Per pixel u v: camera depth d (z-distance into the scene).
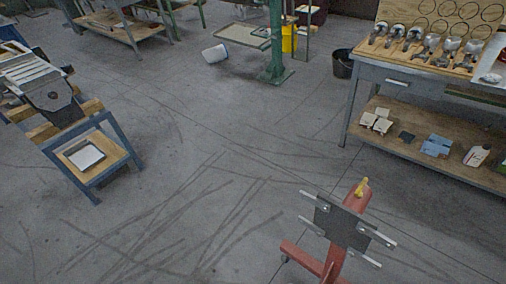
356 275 1.530
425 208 1.789
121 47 4.128
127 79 3.393
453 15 1.543
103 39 4.420
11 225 1.976
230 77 3.210
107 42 4.315
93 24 4.114
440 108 2.495
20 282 1.675
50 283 1.651
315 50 3.522
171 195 2.044
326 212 0.834
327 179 2.028
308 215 1.827
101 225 1.907
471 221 1.702
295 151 2.261
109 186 2.159
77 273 1.678
